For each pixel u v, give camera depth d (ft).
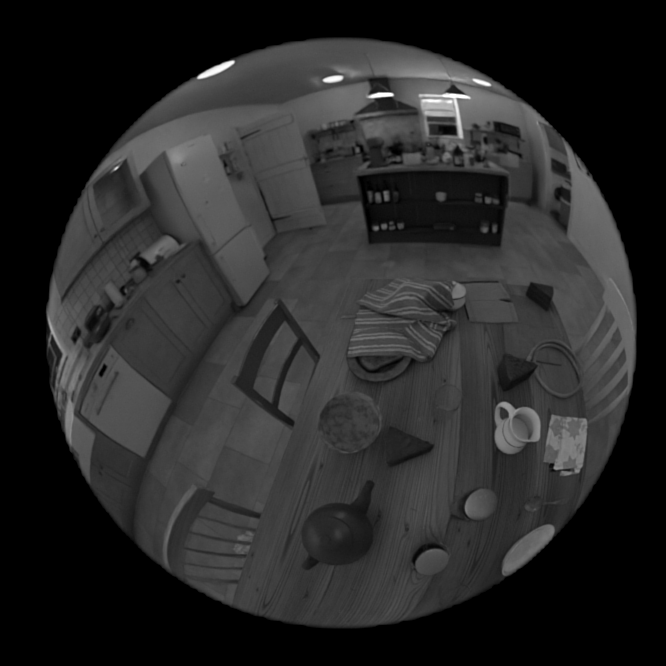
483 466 1.336
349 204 13.248
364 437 1.714
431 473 1.425
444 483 1.347
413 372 2.035
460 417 1.649
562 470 0.990
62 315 2.628
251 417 4.880
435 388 1.877
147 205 4.435
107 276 4.306
